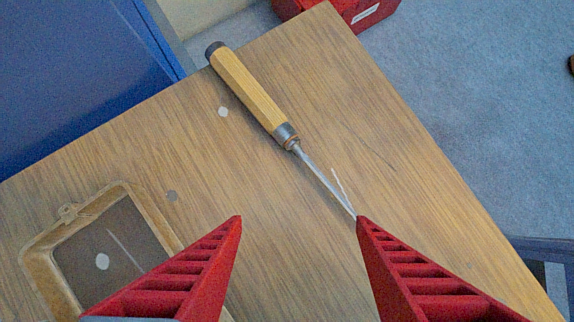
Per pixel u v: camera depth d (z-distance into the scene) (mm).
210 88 327
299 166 308
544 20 1365
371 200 300
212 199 302
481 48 1340
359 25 1273
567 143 1246
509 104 1284
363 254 132
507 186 1213
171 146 314
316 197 301
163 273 100
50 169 311
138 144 315
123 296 84
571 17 1367
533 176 1220
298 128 316
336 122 317
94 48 328
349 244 291
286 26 341
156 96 326
